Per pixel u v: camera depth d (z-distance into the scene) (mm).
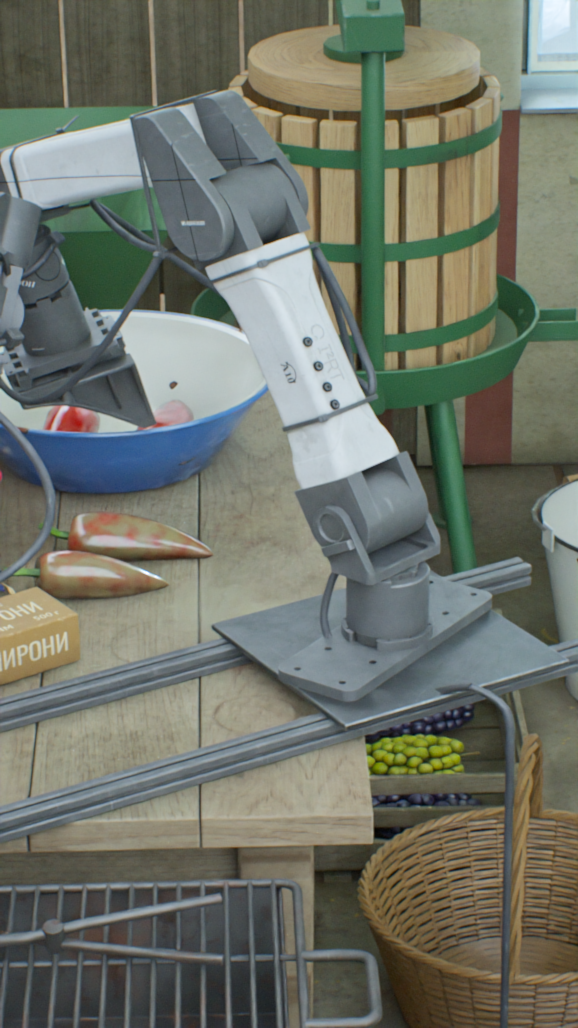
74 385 2211
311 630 2232
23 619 2214
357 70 3516
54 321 2351
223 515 2488
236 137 2153
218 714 2163
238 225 2110
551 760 3530
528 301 3781
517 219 4163
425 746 3436
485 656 2189
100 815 2031
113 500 2519
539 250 4187
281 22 4013
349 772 2081
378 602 2163
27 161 2257
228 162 2169
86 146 2209
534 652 2194
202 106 2167
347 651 2179
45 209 2343
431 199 3522
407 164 3484
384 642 2175
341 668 2154
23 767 2094
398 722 2141
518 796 2862
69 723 2153
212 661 2220
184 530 2461
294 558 2408
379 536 2145
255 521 2476
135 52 4028
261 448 2619
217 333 2669
